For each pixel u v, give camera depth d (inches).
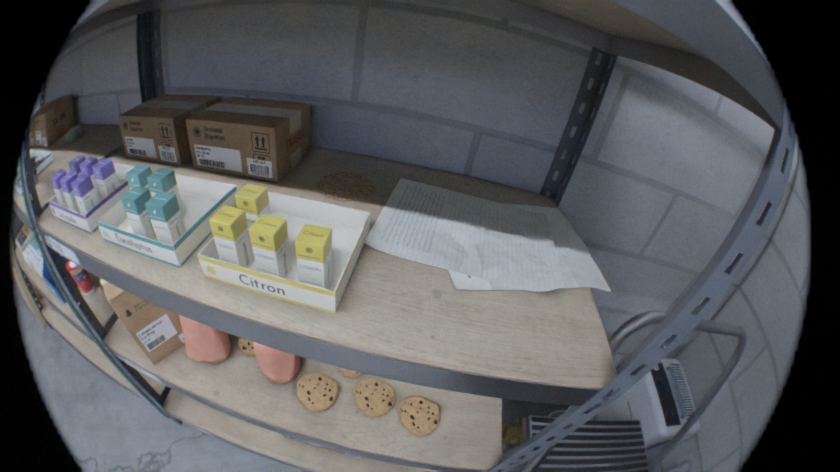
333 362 12.91
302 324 12.44
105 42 20.12
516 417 44.77
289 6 19.19
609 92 19.77
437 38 19.80
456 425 23.97
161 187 13.89
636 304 31.78
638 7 4.13
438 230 18.90
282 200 17.20
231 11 19.43
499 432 23.79
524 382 11.92
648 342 11.10
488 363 12.36
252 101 21.92
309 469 31.30
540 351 13.13
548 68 19.75
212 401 21.56
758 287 23.86
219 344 22.73
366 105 23.57
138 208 12.41
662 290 29.99
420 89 22.26
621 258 28.39
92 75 22.56
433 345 12.71
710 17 3.55
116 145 22.26
